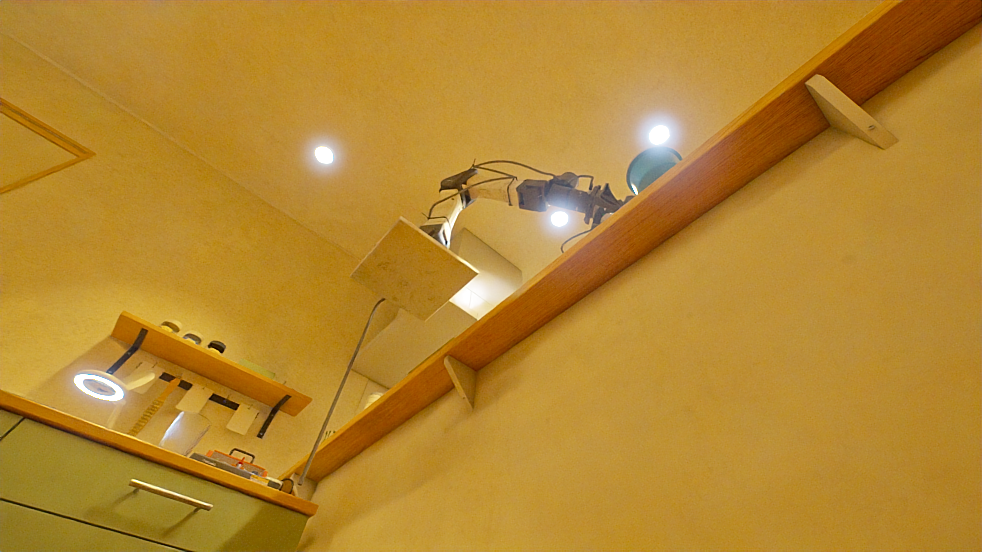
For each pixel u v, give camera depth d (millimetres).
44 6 1815
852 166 544
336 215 2410
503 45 1833
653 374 593
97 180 1757
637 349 645
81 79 1996
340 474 1279
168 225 1854
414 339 1891
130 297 1570
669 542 446
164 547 823
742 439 451
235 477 966
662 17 1743
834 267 484
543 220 2372
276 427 1646
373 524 948
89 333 1415
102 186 1756
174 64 1939
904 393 370
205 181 2144
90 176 1747
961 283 385
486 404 881
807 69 576
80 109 1905
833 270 483
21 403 801
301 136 2127
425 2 1746
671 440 513
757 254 577
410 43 1844
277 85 1978
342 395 1934
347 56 1887
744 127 620
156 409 1366
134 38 1878
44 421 813
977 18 525
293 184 2298
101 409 1316
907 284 418
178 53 1909
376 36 1832
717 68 1853
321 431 672
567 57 1852
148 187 1901
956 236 410
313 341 2004
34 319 1338
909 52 551
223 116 2081
